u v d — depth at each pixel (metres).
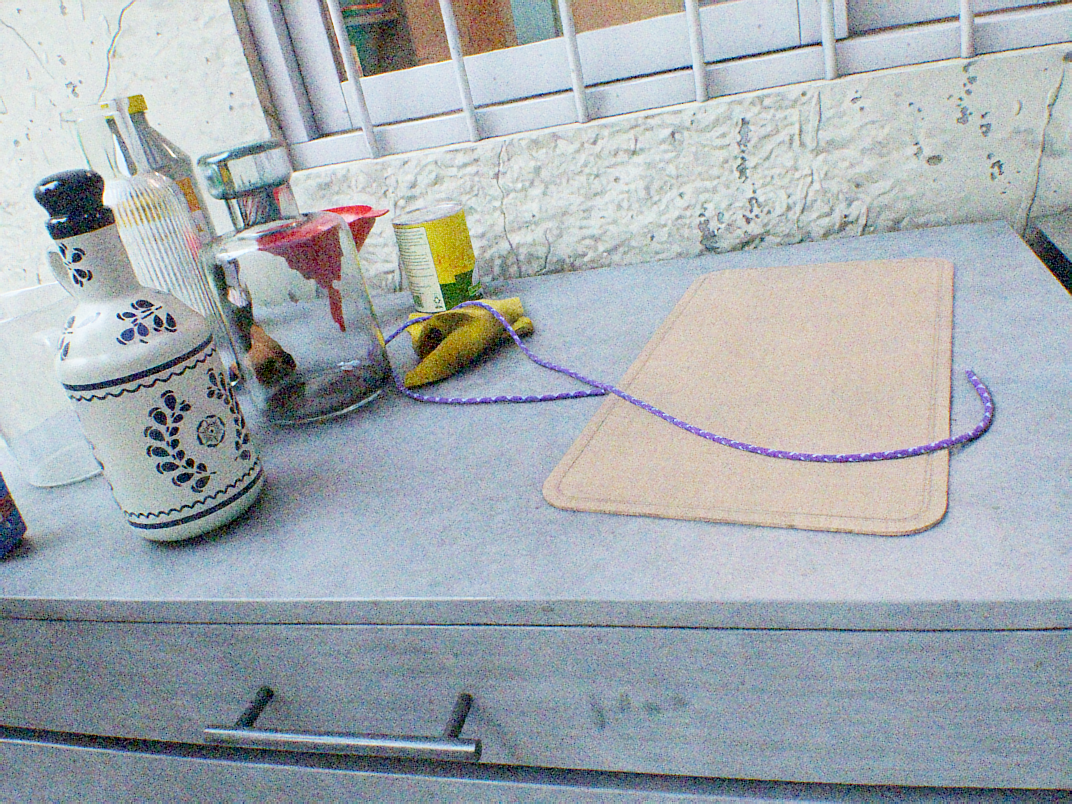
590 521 0.476
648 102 0.877
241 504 0.550
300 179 0.984
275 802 0.558
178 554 0.536
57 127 1.031
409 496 0.544
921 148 0.813
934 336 0.599
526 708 0.461
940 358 0.567
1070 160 0.785
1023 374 0.531
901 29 0.837
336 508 0.549
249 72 0.942
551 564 0.446
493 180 0.929
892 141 0.816
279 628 0.480
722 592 0.400
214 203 1.026
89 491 0.651
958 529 0.408
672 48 0.873
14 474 0.713
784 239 0.882
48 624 0.532
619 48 0.885
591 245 0.935
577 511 0.488
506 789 0.495
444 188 0.947
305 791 0.544
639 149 0.877
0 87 1.025
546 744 0.470
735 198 0.875
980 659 0.378
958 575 0.379
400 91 0.961
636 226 0.913
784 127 0.834
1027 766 0.398
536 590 0.429
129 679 0.536
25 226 1.109
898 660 0.389
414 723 0.489
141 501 0.523
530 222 0.940
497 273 0.977
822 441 0.501
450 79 0.941
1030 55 0.755
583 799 0.483
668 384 0.614
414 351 0.760
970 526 0.408
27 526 0.616
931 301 0.656
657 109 0.873
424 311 0.886
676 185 0.884
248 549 0.524
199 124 0.984
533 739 0.471
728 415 0.553
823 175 0.845
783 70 0.834
